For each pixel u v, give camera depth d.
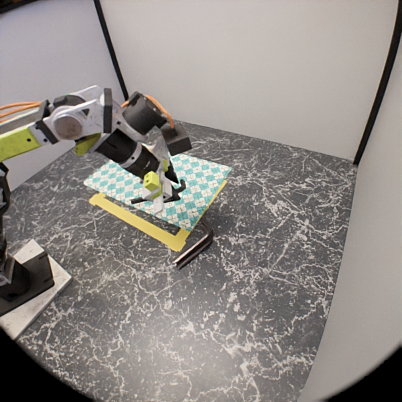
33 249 0.650
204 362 0.423
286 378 0.384
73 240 0.683
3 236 0.480
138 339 0.465
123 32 1.020
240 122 0.994
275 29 0.696
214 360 0.425
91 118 0.347
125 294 0.546
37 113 0.341
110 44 1.098
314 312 0.472
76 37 0.957
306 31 0.653
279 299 0.505
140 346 0.454
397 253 0.234
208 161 0.904
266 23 0.698
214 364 0.419
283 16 0.660
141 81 1.160
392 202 0.311
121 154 0.413
